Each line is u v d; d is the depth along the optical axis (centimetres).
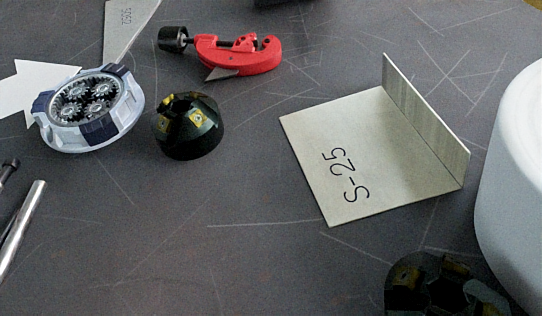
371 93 43.9
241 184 39.4
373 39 49.5
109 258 37.0
